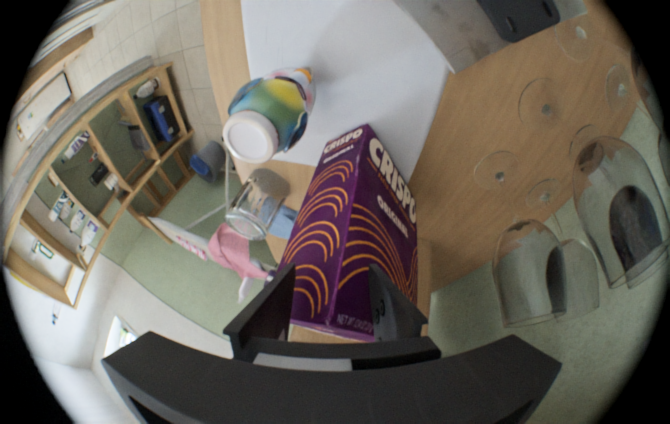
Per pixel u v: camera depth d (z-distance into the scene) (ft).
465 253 1.264
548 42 0.222
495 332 0.934
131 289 3.161
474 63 0.418
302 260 0.426
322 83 0.620
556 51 0.225
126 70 2.145
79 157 1.718
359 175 0.527
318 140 0.832
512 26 0.233
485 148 0.638
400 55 0.481
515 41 0.253
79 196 1.901
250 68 0.602
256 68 0.601
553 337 0.466
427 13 0.315
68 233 1.594
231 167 5.677
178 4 1.679
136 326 2.667
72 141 1.400
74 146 1.292
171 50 2.611
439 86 0.523
